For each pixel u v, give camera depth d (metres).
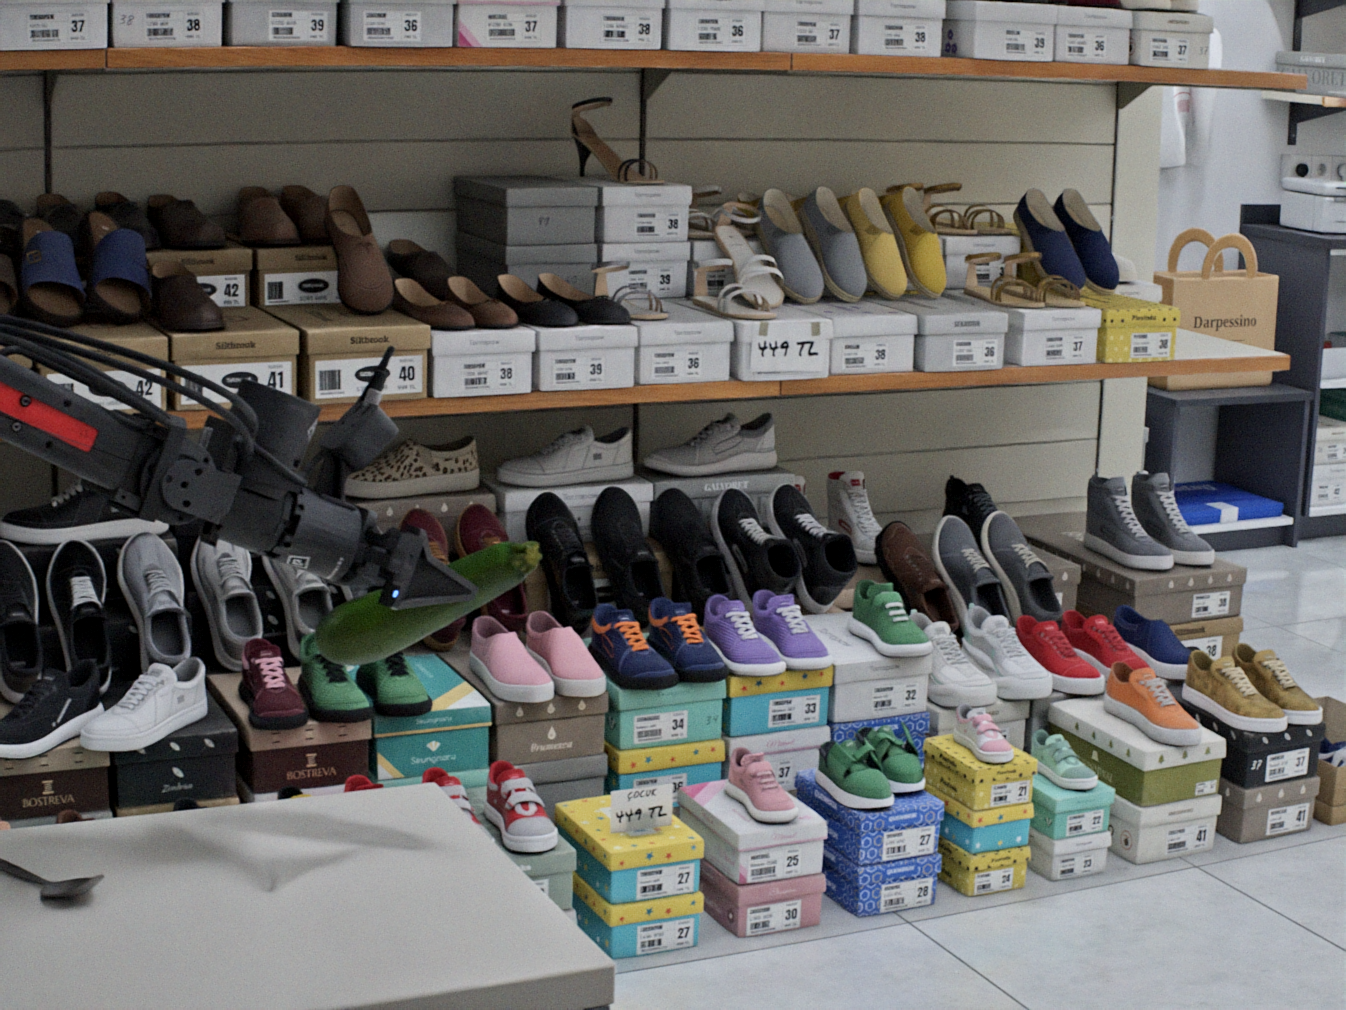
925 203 4.677
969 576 4.265
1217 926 3.463
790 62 3.794
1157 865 3.727
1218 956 3.346
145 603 3.483
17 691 3.374
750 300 4.036
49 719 3.200
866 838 3.467
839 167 4.602
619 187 4.063
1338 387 6.378
